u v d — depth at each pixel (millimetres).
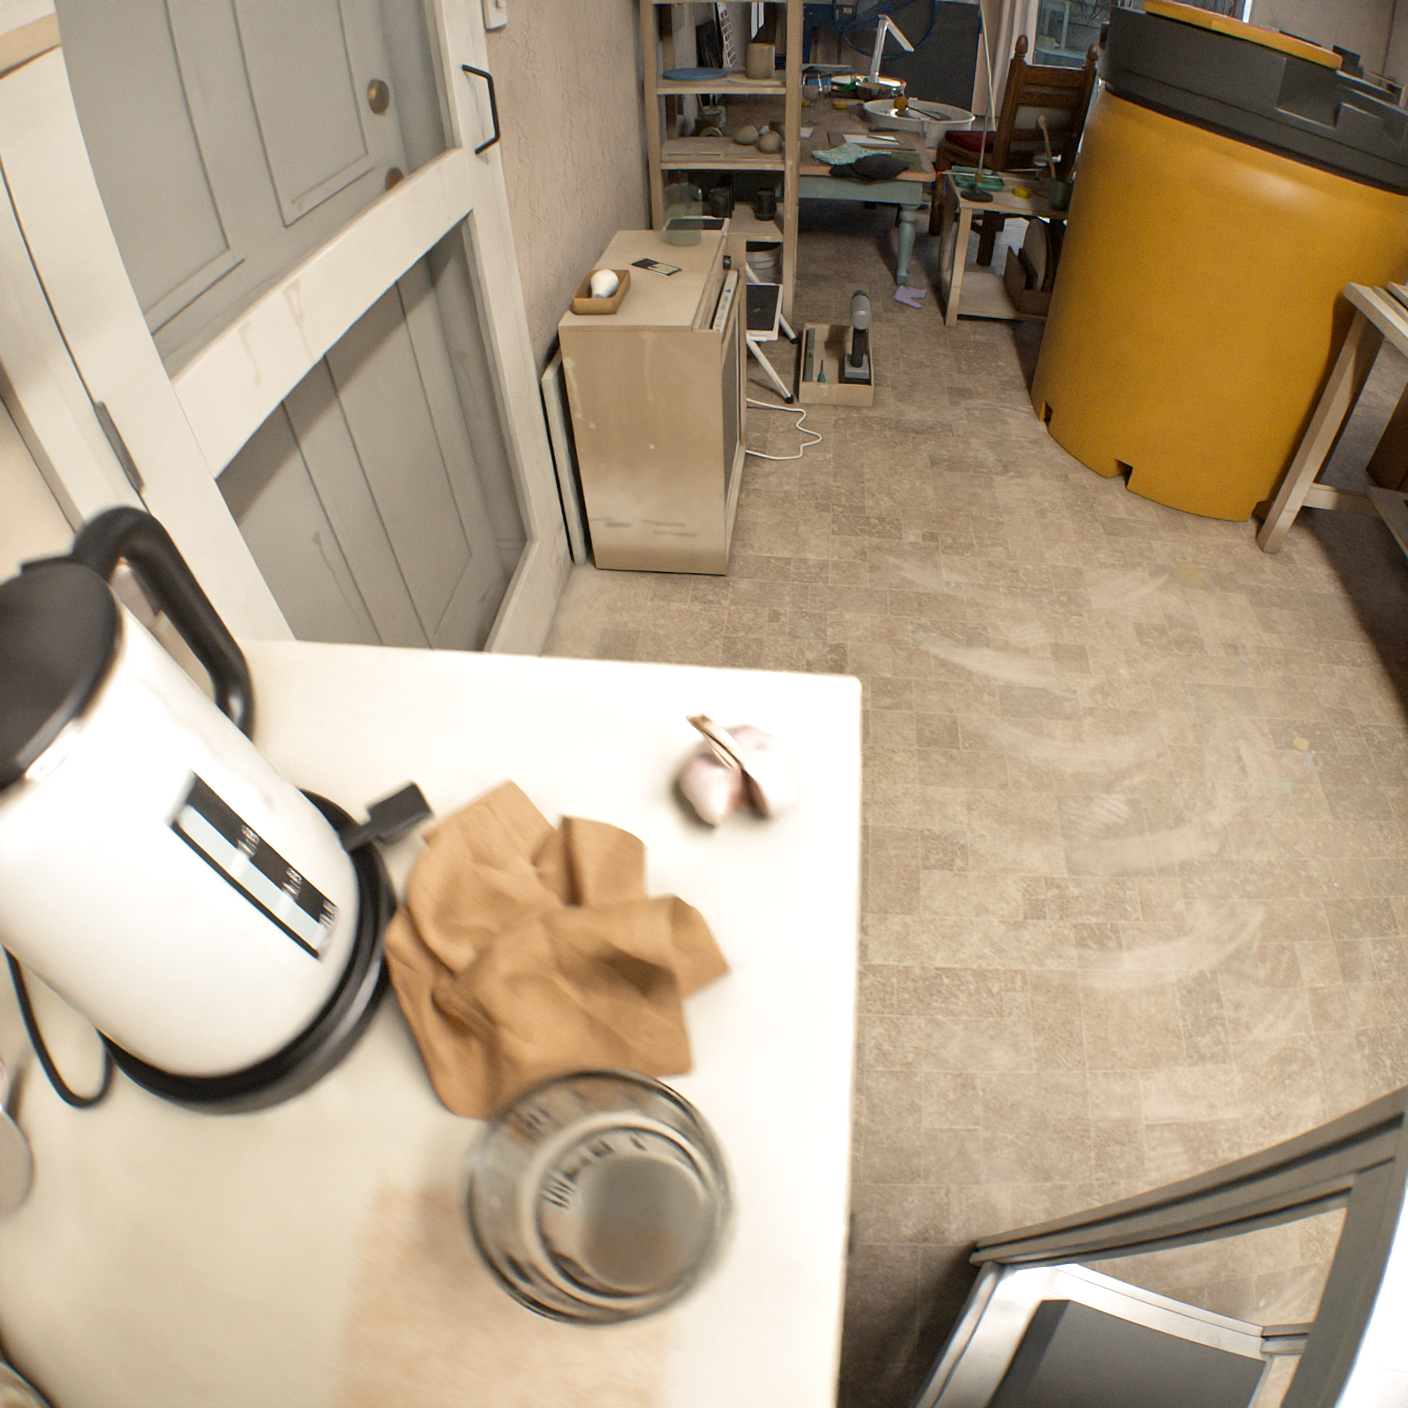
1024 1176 1048
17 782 191
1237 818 1435
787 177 2255
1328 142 1255
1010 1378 735
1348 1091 1068
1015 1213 1012
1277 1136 1040
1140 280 1746
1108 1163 1048
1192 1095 1103
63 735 203
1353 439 2379
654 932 313
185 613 349
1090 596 1836
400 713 479
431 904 346
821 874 410
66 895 214
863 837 1437
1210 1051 1148
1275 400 1740
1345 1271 258
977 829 1442
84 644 217
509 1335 266
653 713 478
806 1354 264
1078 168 1869
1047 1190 1031
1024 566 1902
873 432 2275
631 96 2020
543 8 1276
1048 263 2581
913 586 1856
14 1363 202
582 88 1594
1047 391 2249
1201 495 2000
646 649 1735
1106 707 1620
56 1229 263
